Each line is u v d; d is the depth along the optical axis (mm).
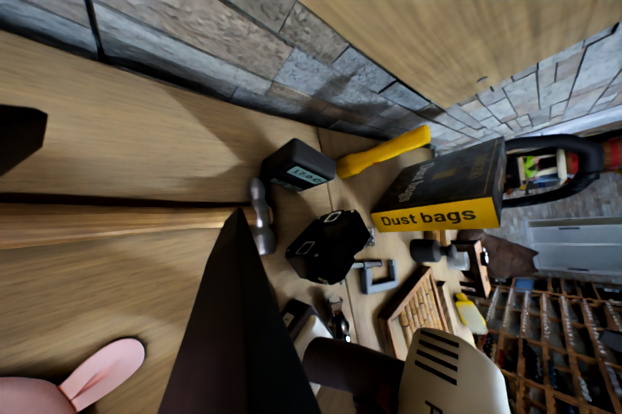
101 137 181
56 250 161
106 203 178
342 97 326
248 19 186
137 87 201
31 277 155
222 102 250
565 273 3974
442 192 382
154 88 209
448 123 582
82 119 177
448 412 132
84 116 177
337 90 306
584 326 2916
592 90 620
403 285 530
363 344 390
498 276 3905
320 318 264
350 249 256
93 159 177
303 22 198
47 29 180
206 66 222
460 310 759
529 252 4006
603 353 2446
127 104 194
